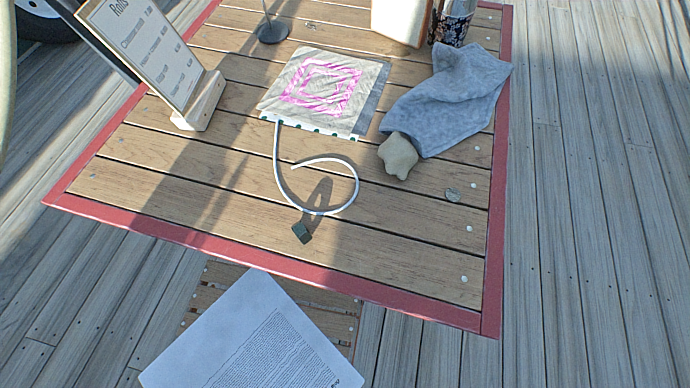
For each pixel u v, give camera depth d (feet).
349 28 1.883
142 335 3.243
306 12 1.970
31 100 4.909
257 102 1.595
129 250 3.670
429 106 1.523
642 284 3.381
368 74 1.662
